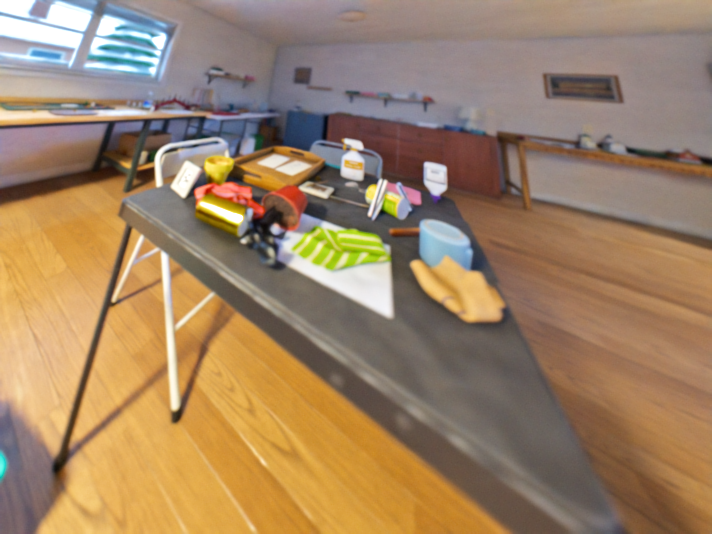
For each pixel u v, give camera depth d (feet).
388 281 1.409
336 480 1.702
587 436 2.088
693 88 7.332
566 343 2.952
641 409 2.334
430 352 1.023
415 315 1.198
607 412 2.280
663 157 6.952
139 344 2.443
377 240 1.728
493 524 1.588
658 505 1.743
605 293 3.916
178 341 2.510
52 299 2.824
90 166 6.732
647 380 2.612
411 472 1.777
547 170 8.350
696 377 2.701
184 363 2.318
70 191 5.419
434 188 2.664
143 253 3.726
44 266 3.285
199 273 1.441
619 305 3.681
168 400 2.036
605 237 5.917
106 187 5.796
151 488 1.588
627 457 1.981
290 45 15.981
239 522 1.497
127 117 5.451
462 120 10.005
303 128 12.088
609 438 2.090
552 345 2.905
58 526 1.422
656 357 2.891
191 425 1.901
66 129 6.257
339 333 1.065
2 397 1.948
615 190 7.489
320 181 2.911
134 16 7.885
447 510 1.624
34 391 2.004
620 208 7.339
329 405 2.115
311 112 13.013
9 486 1.540
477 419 0.815
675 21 6.986
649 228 6.757
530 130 8.874
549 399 0.896
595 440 2.067
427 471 1.790
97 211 4.739
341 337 1.048
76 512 1.473
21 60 5.658
